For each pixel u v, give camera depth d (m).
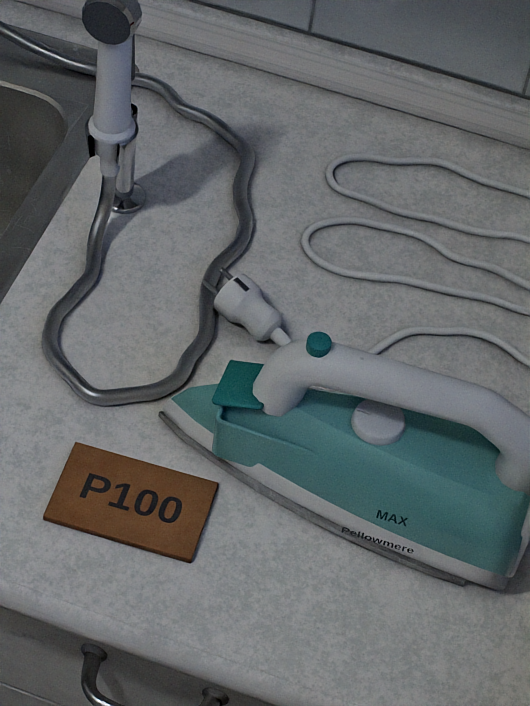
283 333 1.231
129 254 1.298
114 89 1.188
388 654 1.073
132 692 1.200
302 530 1.135
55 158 1.363
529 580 1.118
